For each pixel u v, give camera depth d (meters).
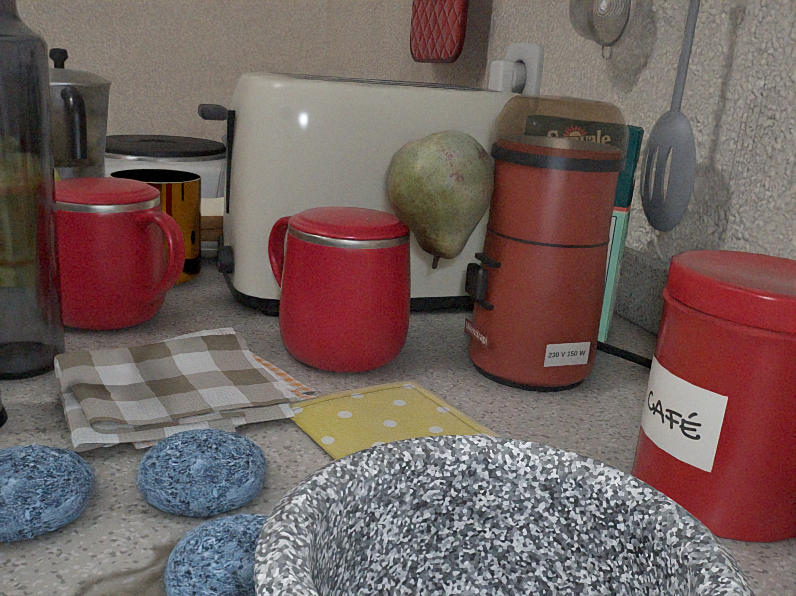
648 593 0.225
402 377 0.538
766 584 0.343
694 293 0.364
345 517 0.230
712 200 0.642
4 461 0.349
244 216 0.621
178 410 0.437
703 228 0.653
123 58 1.661
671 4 0.680
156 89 1.703
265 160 0.599
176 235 0.543
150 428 0.418
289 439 0.440
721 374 0.358
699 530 0.213
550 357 0.517
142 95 1.697
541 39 0.891
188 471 0.361
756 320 0.344
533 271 0.506
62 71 0.728
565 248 0.501
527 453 0.253
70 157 0.696
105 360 0.481
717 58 0.630
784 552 0.368
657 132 0.619
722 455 0.365
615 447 0.461
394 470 0.243
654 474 0.396
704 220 0.652
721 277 0.365
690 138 0.595
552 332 0.515
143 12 1.646
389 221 0.526
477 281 0.523
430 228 0.511
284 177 0.601
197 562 0.296
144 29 1.657
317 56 1.798
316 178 0.605
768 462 0.359
